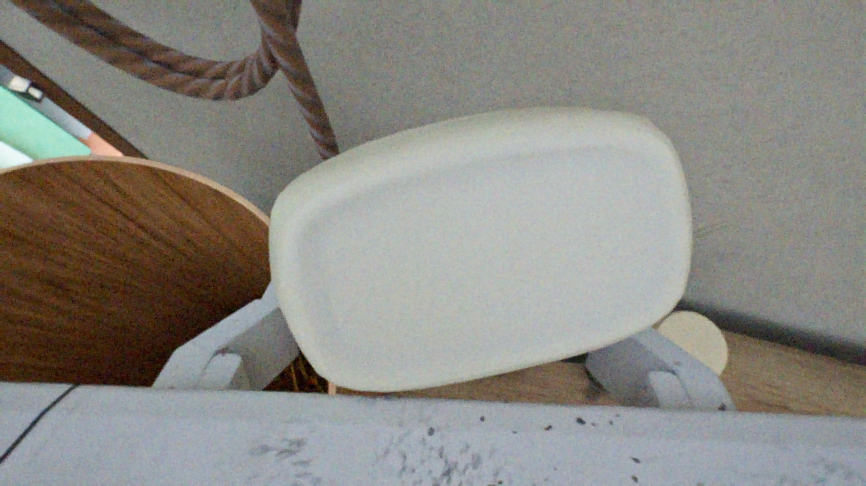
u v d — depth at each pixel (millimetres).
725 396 84
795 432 70
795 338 545
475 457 65
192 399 73
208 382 84
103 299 336
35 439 66
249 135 434
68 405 71
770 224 333
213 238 325
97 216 277
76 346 336
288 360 111
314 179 67
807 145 251
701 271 441
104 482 61
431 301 70
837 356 564
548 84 261
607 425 70
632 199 69
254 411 71
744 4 188
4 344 288
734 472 64
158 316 393
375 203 66
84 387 75
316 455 65
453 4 227
